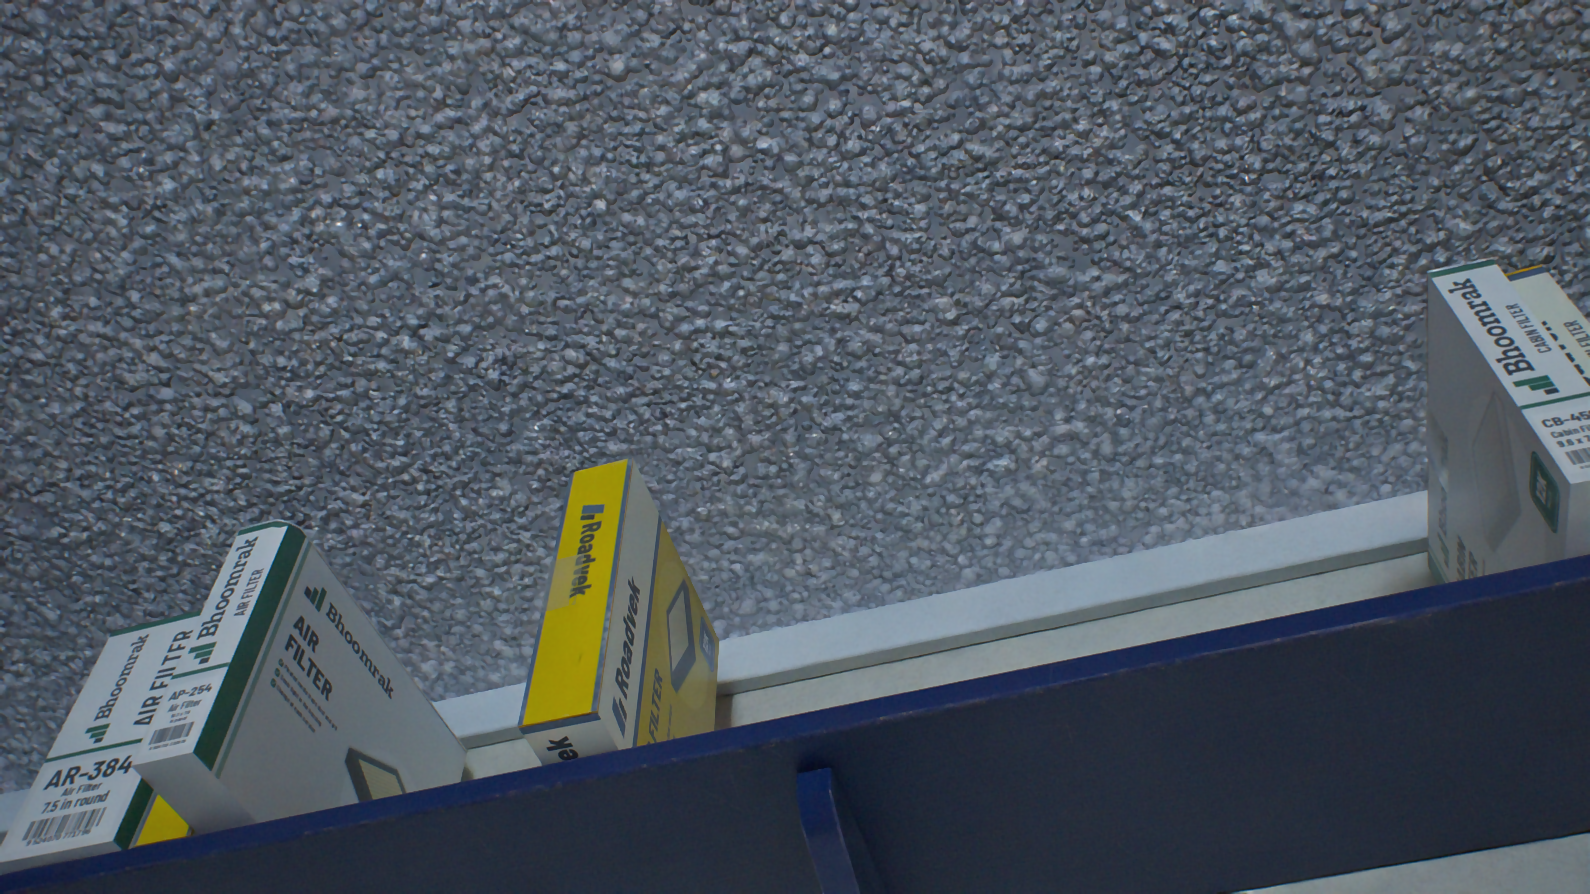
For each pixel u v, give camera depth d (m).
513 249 0.980
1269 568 1.051
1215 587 1.062
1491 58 0.890
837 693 1.104
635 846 0.840
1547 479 0.719
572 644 0.838
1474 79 0.898
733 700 1.131
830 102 0.918
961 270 0.979
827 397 1.036
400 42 0.905
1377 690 0.757
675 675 0.954
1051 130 0.923
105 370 1.041
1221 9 0.879
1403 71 0.896
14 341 1.030
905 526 1.095
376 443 1.069
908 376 1.024
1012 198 0.949
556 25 0.896
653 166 0.945
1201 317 0.992
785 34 0.895
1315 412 1.031
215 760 0.827
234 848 0.840
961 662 1.091
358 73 0.916
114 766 0.916
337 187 0.959
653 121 0.928
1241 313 0.990
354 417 1.057
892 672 1.104
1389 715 0.770
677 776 0.798
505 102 0.924
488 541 1.115
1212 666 0.743
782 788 0.806
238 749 0.851
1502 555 0.823
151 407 1.057
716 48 0.901
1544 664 0.745
